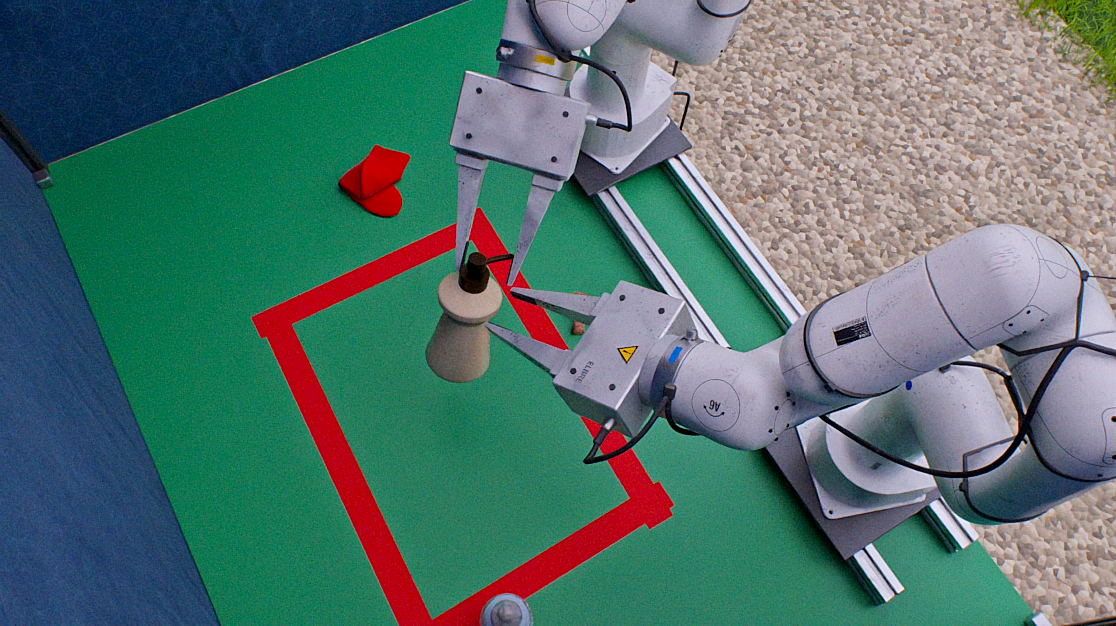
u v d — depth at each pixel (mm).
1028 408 625
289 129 1271
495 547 1030
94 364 1012
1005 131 2435
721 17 956
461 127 838
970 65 2534
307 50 1304
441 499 1051
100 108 1192
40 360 826
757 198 2283
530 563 1024
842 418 1006
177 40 1168
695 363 721
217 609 983
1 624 511
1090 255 2272
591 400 753
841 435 995
